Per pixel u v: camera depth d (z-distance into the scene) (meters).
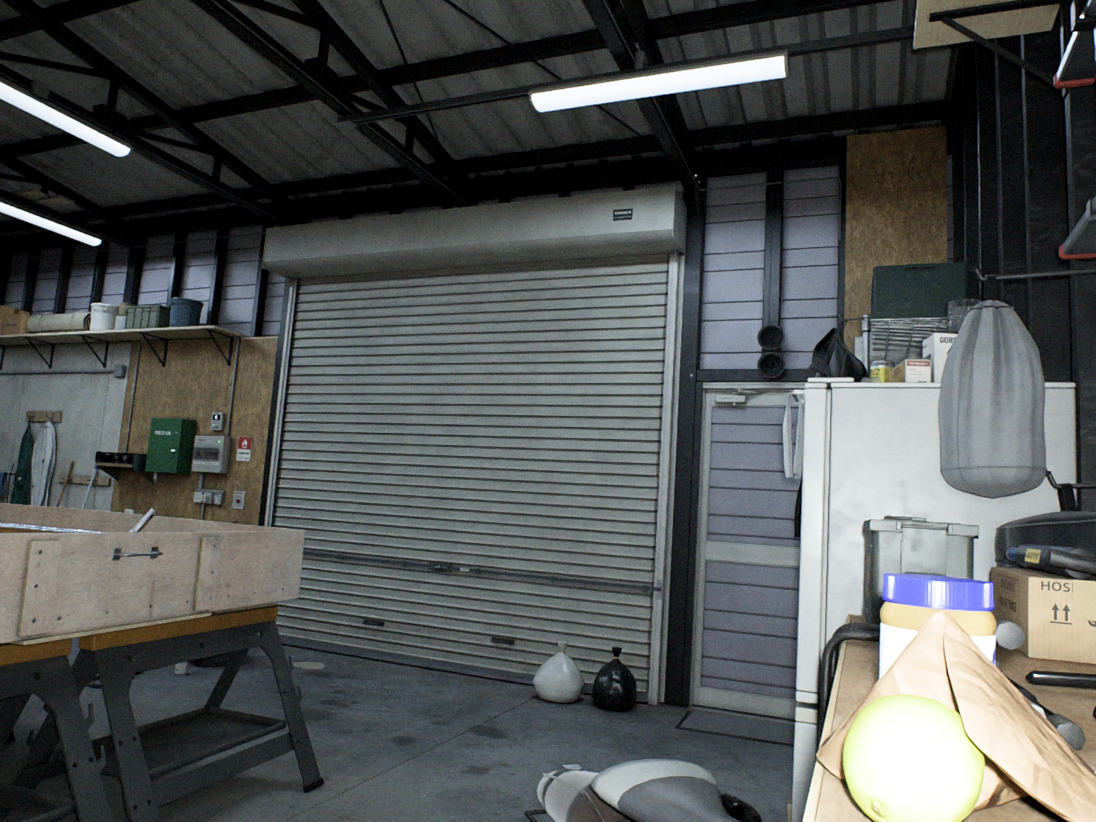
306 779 2.995
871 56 4.228
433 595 5.457
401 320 5.875
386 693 4.603
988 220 3.177
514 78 4.798
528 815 1.462
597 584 4.990
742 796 3.248
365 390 5.912
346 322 6.068
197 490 6.440
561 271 5.420
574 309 5.351
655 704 4.742
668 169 5.254
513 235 5.233
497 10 4.156
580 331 5.303
